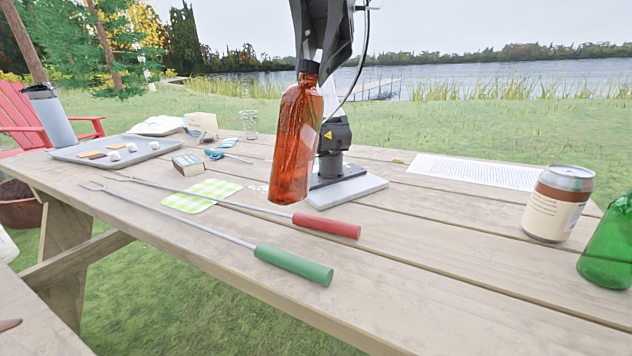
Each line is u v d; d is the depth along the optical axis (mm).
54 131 998
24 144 2651
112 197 639
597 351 267
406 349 276
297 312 347
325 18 363
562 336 283
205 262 424
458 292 341
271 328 1113
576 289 339
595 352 266
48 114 973
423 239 445
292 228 500
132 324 1154
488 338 284
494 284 351
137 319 1177
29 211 1856
